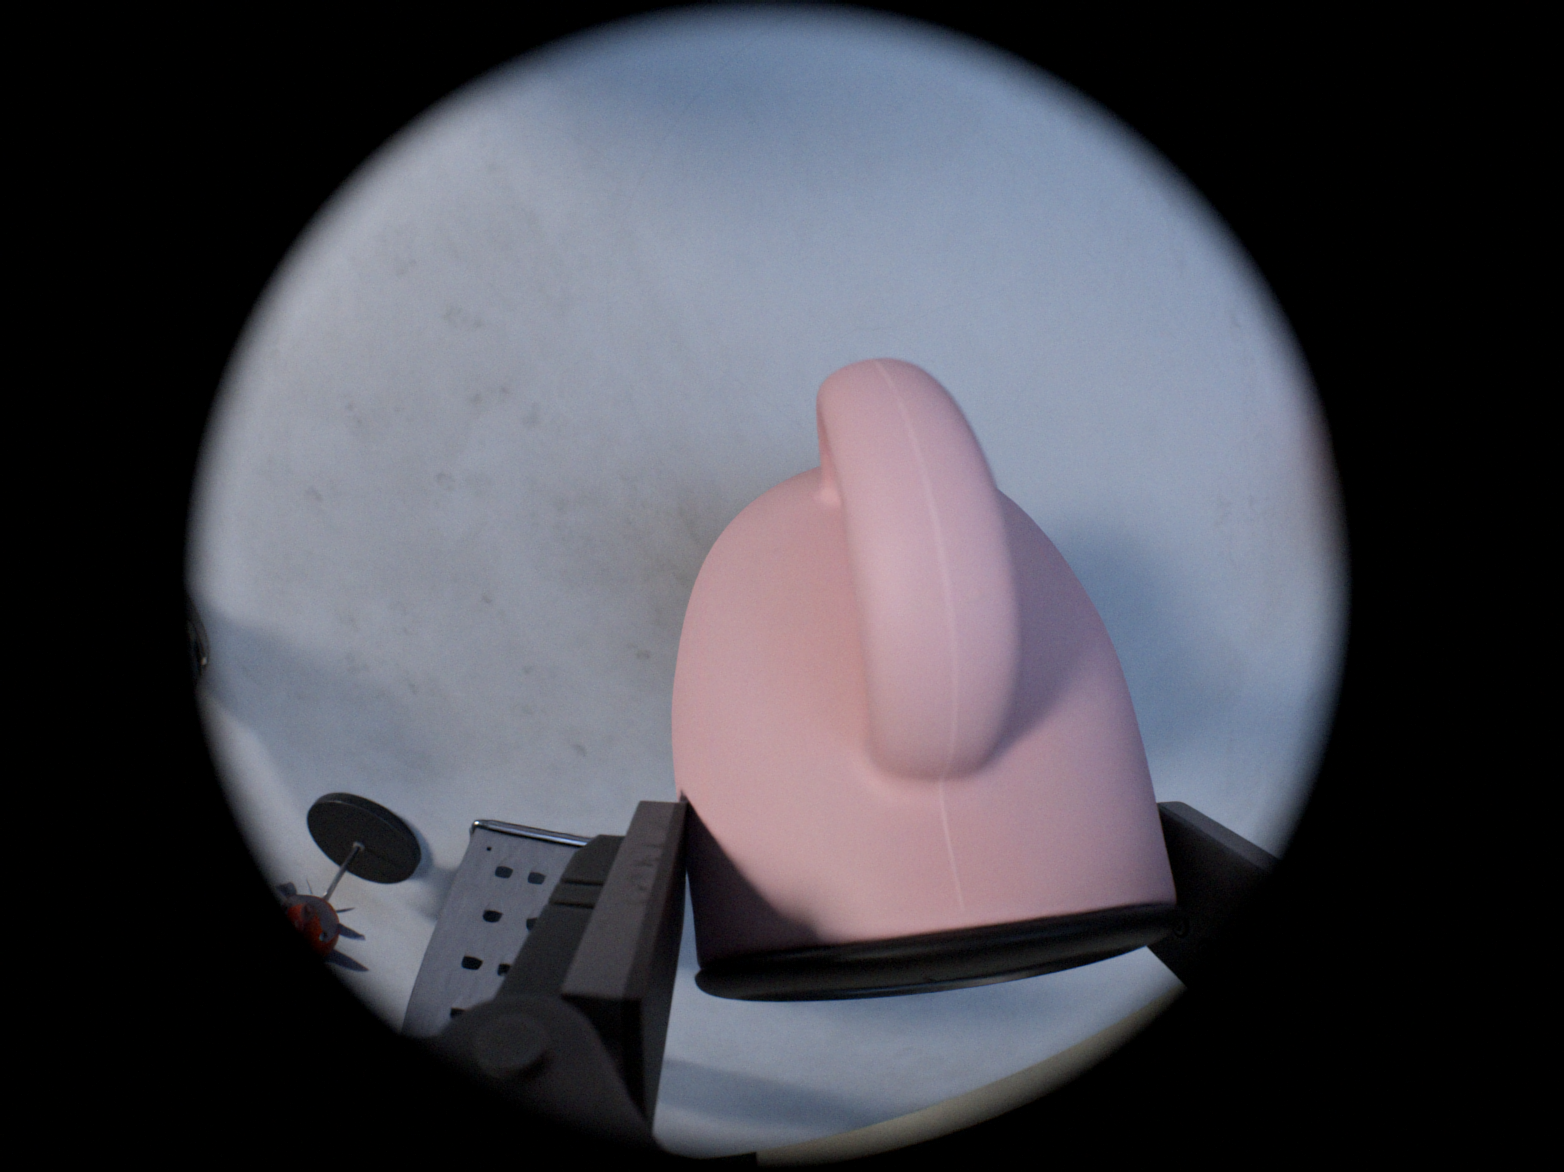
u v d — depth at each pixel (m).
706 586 0.088
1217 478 0.175
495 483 0.163
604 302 0.144
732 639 0.073
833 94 0.125
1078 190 0.137
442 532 0.168
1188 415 0.166
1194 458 0.172
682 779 0.075
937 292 0.148
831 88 0.124
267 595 0.173
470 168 0.127
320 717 0.196
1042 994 0.319
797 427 0.162
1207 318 0.152
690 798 0.071
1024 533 0.077
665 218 0.136
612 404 0.156
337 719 0.196
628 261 0.140
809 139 0.130
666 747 0.209
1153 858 0.052
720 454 0.164
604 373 0.152
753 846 0.057
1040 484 0.173
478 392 0.152
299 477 0.157
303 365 0.143
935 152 0.132
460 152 0.124
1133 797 0.055
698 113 0.126
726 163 0.132
